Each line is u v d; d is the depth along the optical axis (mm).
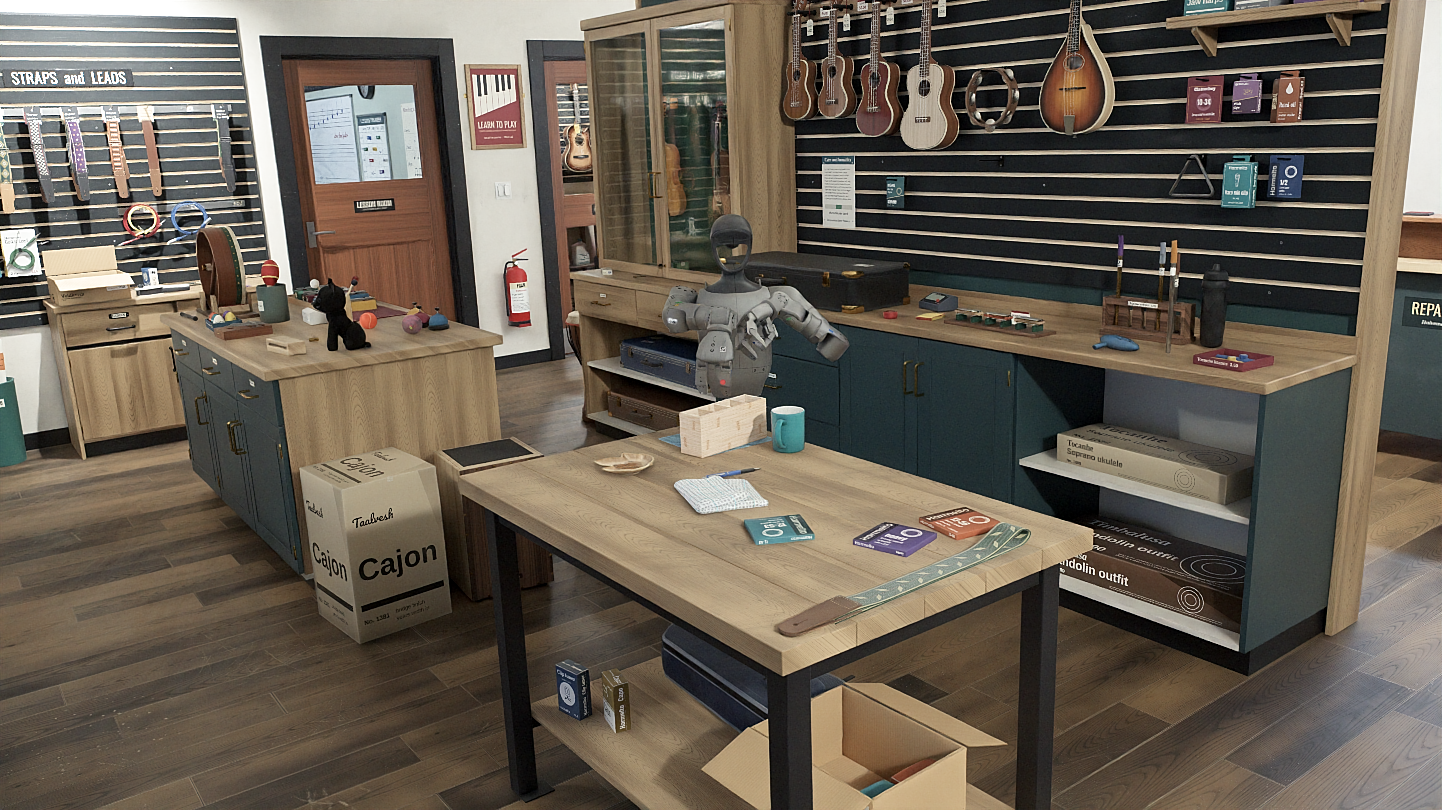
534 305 7649
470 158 7188
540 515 2226
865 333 3982
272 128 6413
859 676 3171
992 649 3301
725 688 2513
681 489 2303
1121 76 3532
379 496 3466
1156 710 2929
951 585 1815
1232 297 3365
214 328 4240
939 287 4303
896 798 1991
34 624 3746
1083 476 3376
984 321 3757
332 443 3774
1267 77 3166
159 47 6003
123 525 4706
